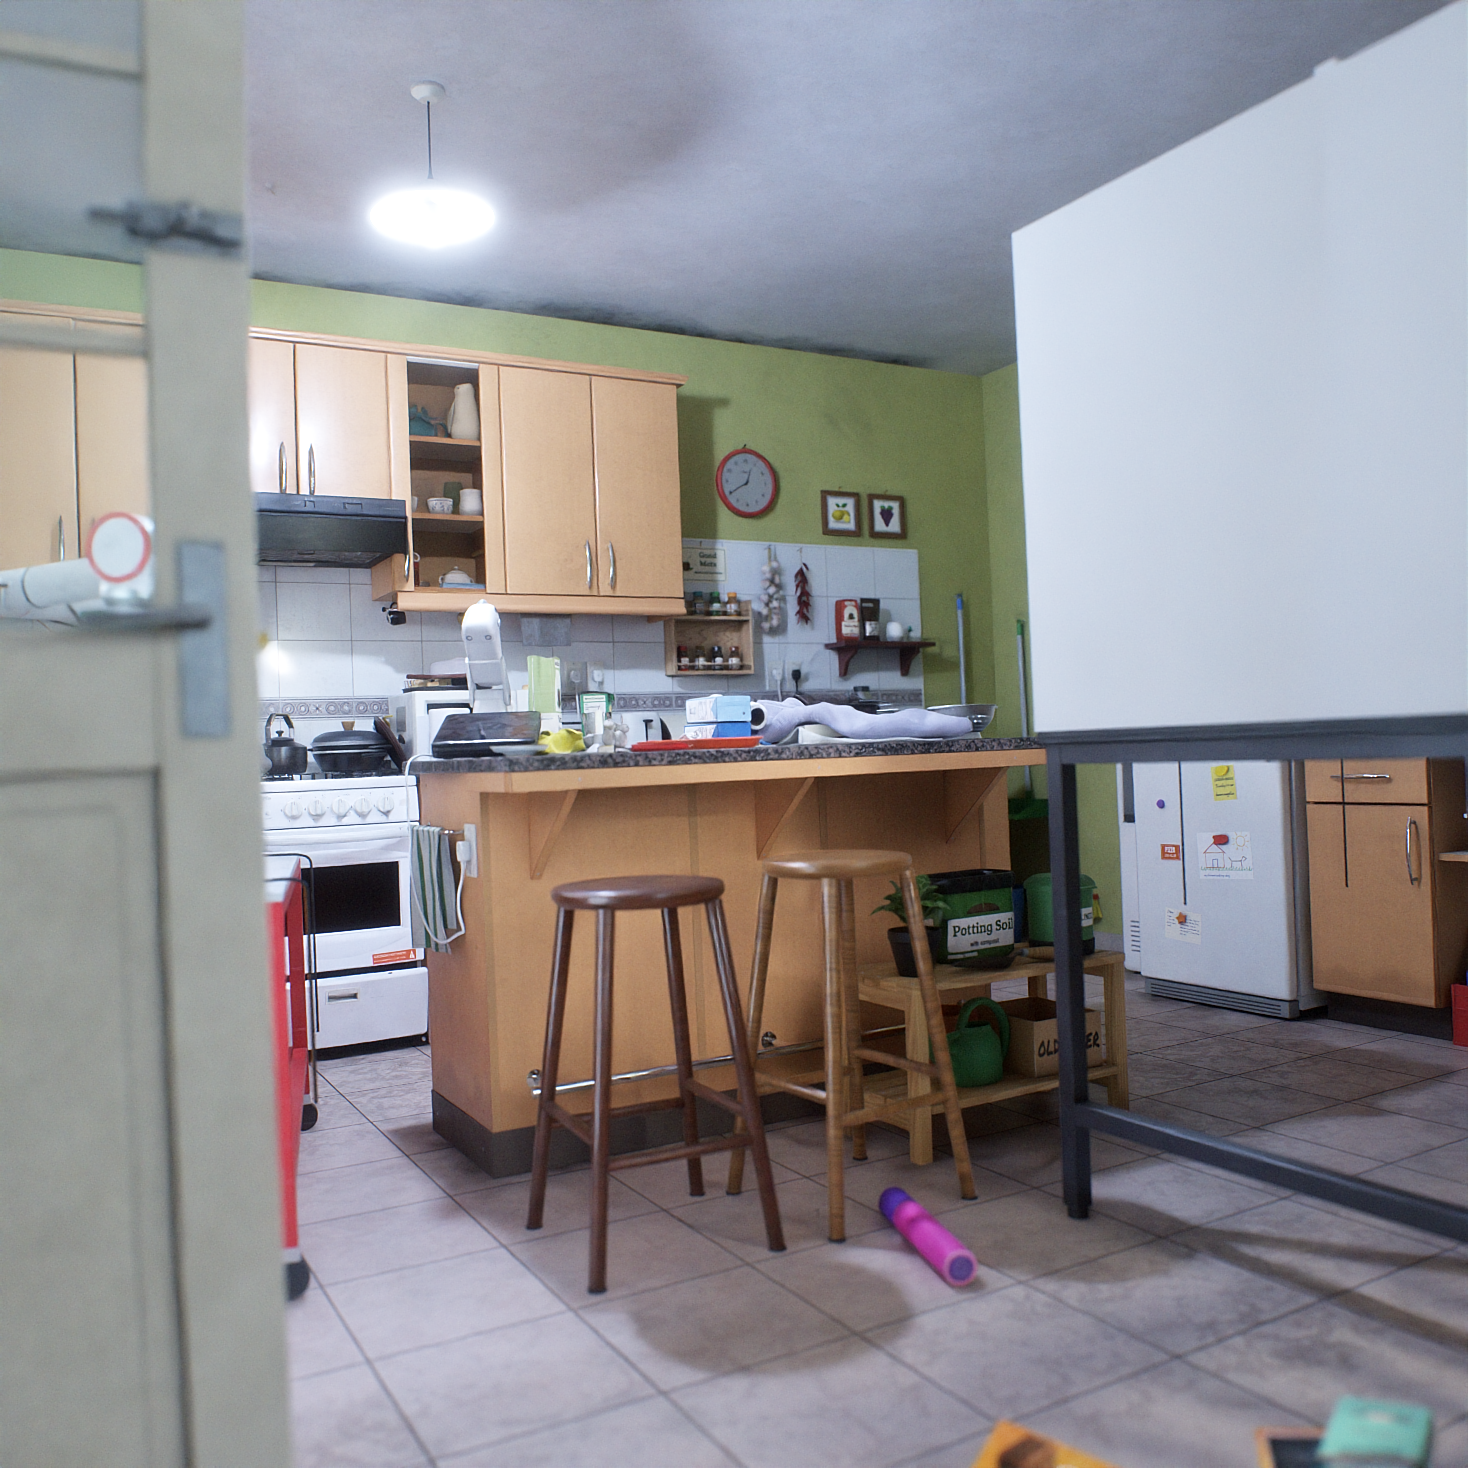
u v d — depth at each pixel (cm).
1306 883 396.2
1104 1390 175.8
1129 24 304.1
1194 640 210.3
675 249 434.5
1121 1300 204.0
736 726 314.7
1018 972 289.5
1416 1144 272.6
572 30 298.6
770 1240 230.9
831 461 558.7
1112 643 225.8
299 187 374.3
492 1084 277.1
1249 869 402.0
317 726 449.3
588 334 504.6
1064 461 234.5
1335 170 185.0
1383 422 180.1
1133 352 219.5
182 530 130.8
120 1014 127.4
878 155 369.8
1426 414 174.5
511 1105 279.1
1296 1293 203.1
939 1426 168.4
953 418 592.4
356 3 283.4
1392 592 179.8
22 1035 123.1
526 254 433.3
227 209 133.7
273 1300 132.8
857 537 564.2
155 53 130.6
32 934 123.8
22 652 123.4
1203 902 418.1
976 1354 188.2
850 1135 298.4
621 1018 292.4
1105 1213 242.1
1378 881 370.7
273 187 373.4
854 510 562.2
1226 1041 372.5
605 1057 221.2
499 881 279.4
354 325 460.1
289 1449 133.0
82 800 126.7
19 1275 122.2
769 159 369.9
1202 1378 177.6
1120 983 305.0
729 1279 219.2
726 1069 305.1
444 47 303.3
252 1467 131.2
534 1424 173.0
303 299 451.6
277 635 443.7
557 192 386.1
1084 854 553.3
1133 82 332.0
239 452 133.8
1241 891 405.0
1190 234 208.1
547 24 295.6
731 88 328.5
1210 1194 249.4
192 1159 129.5
